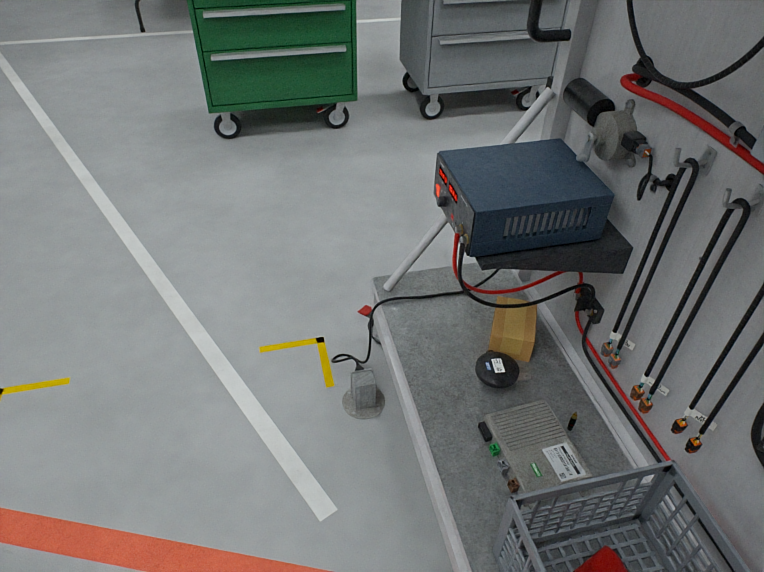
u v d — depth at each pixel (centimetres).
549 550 106.1
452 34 263.3
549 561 104.5
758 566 97.0
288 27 244.9
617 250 116.9
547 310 157.8
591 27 120.6
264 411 161.0
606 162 122.4
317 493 143.2
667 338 106.6
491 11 260.5
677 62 98.4
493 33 267.4
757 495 94.9
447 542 119.1
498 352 136.4
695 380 105.4
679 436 112.0
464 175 115.1
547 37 120.3
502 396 132.7
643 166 110.9
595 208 112.1
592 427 126.8
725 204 84.6
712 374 96.2
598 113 116.0
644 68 100.8
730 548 87.5
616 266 120.1
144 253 211.4
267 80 257.4
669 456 116.0
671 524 101.1
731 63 87.7
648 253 108.2
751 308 86.2
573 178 114.9
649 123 107.5
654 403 118.2
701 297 95.9
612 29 114.1
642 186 112.1
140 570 129.1
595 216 113.5
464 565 113.5
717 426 101.6
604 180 124.1
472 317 151.5
